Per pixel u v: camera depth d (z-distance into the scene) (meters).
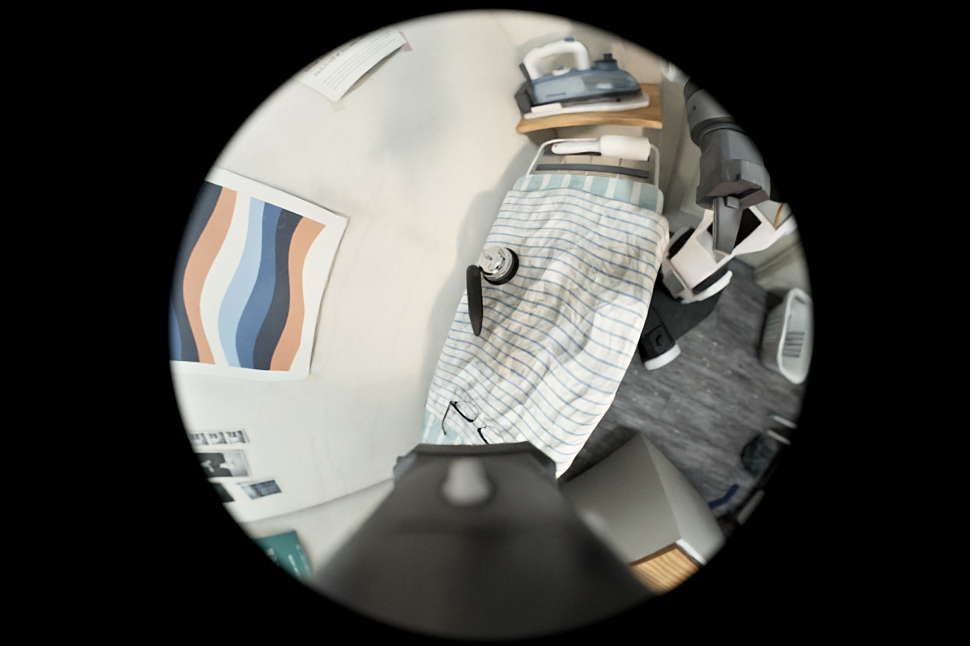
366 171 0.202
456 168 0.319
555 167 0.338
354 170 0.187
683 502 0.292
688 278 0.337
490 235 0.399
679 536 0.144
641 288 0.233
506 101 0.290
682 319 0.624
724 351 0.563
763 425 0.310
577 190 0.299
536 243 0.339
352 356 0.316
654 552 0.156
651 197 0.221
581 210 0.294
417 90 0.162
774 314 0.325
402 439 0.523
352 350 0.312
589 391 0.260
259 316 0.154
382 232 0.276
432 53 0.116
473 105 0.249
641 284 0.233
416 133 0.219
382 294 0.326
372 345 0.346
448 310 0.488
